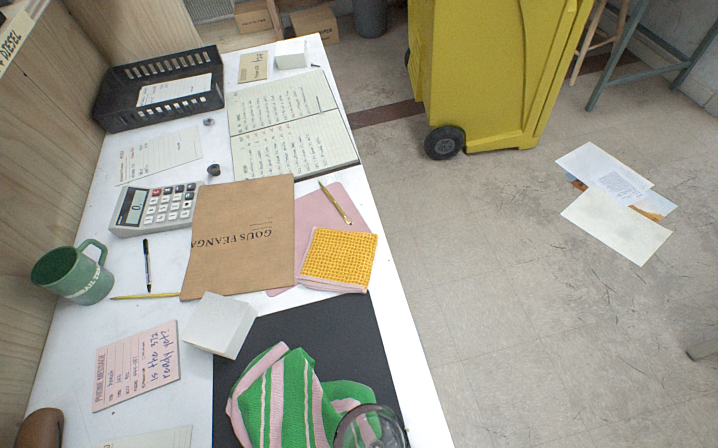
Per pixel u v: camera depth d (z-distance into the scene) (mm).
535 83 1497
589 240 1485
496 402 1183
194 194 779
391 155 1879
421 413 514
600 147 1767
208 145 898
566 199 1612
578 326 1295
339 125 873
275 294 642
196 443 521
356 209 733
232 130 903
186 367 586
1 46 359
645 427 1104
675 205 1538
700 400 1130
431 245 1546
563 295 1365
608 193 1605
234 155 849
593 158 1731
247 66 1085
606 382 1184
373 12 2396
